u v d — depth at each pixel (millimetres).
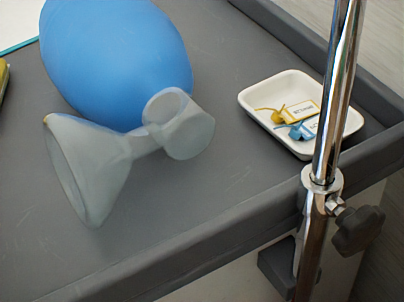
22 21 710
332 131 366
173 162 525
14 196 499
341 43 318
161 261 410
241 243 460
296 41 629
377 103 547
